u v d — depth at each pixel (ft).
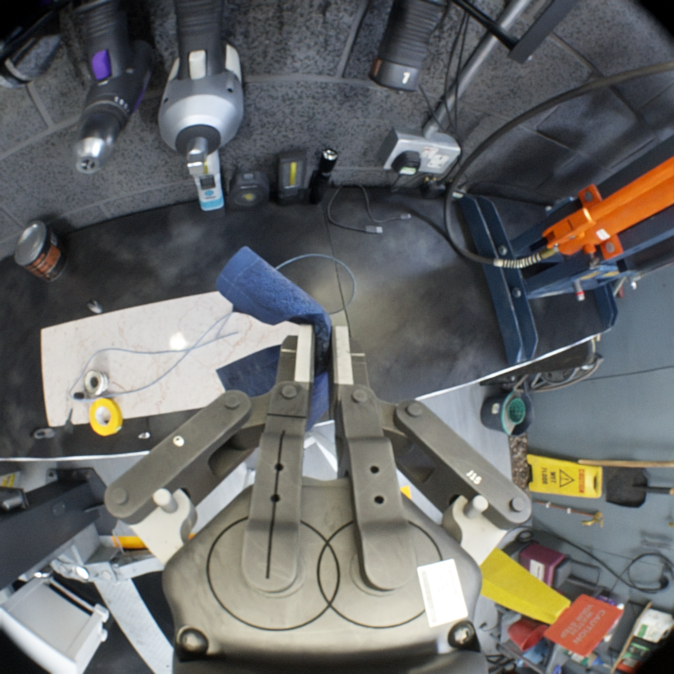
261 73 1.021
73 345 1.401
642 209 0.867
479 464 0.276
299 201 1.943
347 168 1.969
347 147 1.718
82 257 1.502
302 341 0.408
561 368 3.568
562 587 4.289
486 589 3.280
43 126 0.694
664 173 0.596
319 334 0.424
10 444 1.101
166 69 0.809
